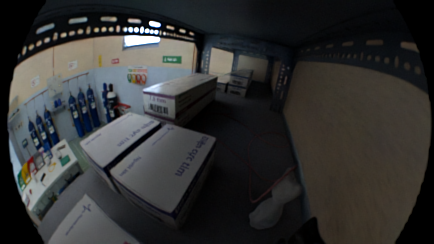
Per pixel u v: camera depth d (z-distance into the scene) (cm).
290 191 12.0
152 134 24.4
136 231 12.5
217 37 55.1
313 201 18.7
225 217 17.8
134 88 207.0
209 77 53.4
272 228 16.0
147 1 14.6
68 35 7.5
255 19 24.0
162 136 22.4
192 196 17.1
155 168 16.0
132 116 26.9
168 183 14.4
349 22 7.7
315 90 30.5
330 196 14.5
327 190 16.0
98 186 16.3
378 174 6.2
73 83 175.6
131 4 14.0
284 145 37.8
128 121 24.8
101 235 5.8
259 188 23.6
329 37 17.1
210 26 38.4
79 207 6.8
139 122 25.1
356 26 7.5
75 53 150.7
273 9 15.9
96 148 15.8
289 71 52.8
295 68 52.8
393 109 5.1
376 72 7.9
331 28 12.9
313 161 24.5
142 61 179.1
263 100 77.0
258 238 14.5
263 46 51.4
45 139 96.6
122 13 16.6
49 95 103.1
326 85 24.4
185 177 15.7
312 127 29.3
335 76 20.3
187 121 39.2
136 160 16.3
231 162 29.5
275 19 20.6
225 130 41.5
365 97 11.0
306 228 7.7
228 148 33.5
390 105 5.7
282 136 42.5
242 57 141.3
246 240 14.3
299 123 39.2
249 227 16.3
